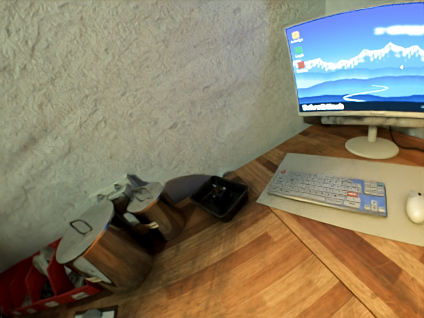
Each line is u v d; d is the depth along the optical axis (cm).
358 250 25.8
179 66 41.9
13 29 13.5
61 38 22.1
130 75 36.7
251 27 43.1
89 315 28.2
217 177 62.1
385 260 21.0
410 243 20.0
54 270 35.5
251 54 50.1
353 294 20.0
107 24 26.0
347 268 24.1
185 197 71.2
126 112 42.2
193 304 29.2
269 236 38.6
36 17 15.6
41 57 21.6
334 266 25.8
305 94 51.3
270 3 39.5
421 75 23.2
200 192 60.6
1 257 36.4
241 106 62.3
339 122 47.5
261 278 30.2
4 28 11.7
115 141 45.5
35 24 16.4
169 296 32.1
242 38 45.3
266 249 35.8
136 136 48.0
